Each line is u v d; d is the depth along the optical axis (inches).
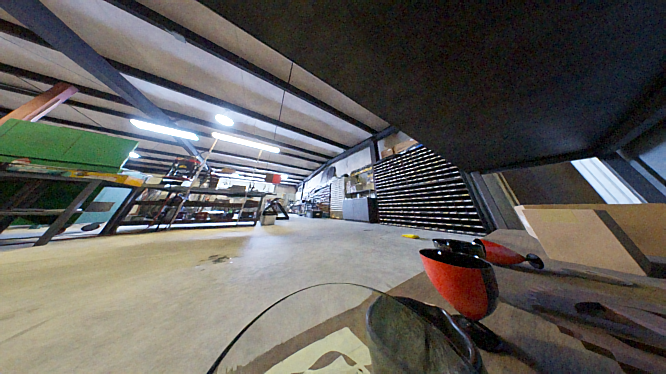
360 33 9.53
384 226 97.91
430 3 8.12
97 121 154.09
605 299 6.36
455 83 13.17
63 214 42.63
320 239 52.13
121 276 22.30
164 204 66.77
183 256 31.95
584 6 8.17
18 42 80.30
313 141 192.28
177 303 16.10
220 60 85.19
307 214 196.82
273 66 87.24
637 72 11.96
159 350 10.75
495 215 35.68
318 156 239.03
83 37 75.91
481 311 4.37
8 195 49.91
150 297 17.13
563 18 8.68
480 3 8.10
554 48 10.28
